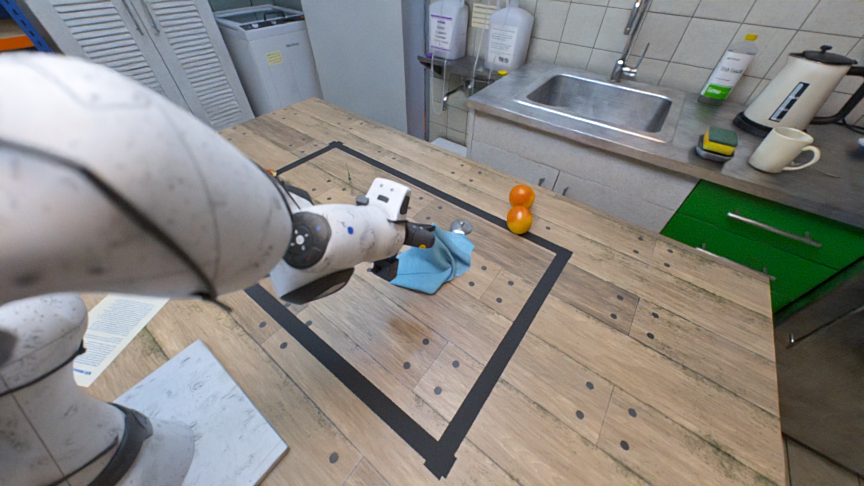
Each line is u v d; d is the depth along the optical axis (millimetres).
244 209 180
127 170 118
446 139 2126
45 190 105
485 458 513
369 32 1791
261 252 211
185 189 139
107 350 627
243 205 178
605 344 661
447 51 1603
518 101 1114
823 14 946
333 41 1878
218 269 181
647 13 1177
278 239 228
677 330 689
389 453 515
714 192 872
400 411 560
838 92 1014
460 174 1112
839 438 1016
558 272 799
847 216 711
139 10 1519
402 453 515
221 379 577
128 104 123
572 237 894
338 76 2023
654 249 867
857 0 899
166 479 445
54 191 106
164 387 565
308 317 691
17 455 299
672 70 1226
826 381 940
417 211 960
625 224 939
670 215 976
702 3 1080
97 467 364
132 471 404
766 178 794
